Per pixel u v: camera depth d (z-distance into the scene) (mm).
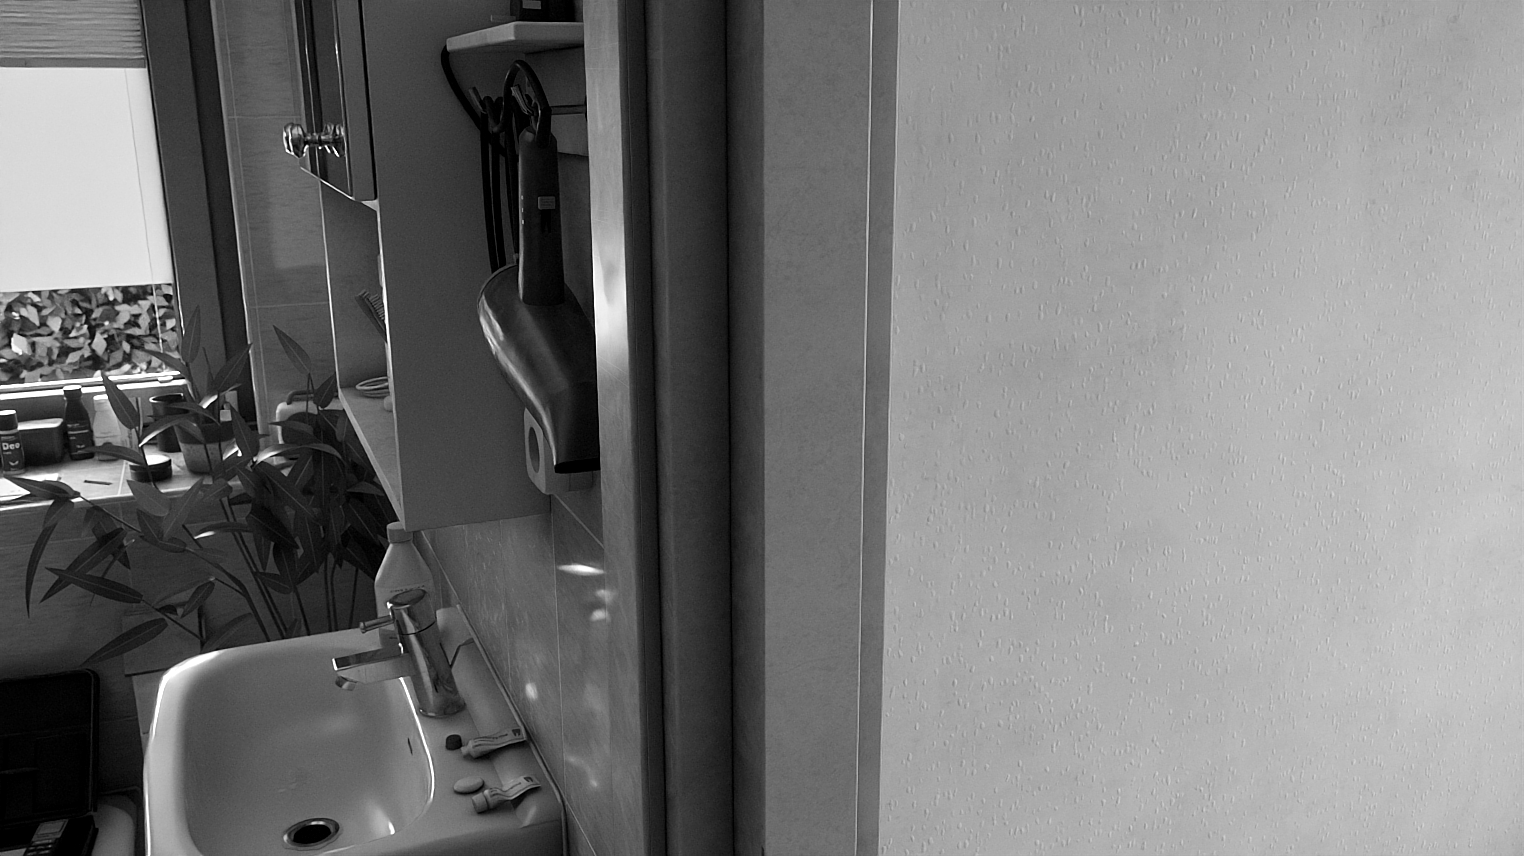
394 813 1535
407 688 1604
